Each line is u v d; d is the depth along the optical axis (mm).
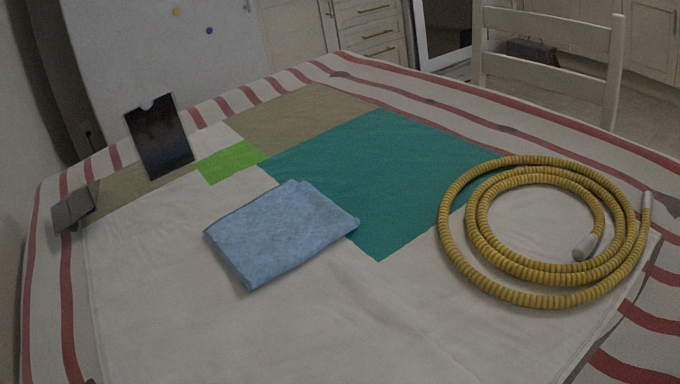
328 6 1885
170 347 316
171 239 448
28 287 384
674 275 272
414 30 2183
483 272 337
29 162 920
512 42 2562
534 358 256
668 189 368
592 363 238
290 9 1787
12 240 598
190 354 308
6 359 371
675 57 1839
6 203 634
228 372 290
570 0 2345
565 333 266
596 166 433
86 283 401
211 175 559
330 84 786
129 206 528
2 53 867
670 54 1864
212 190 524
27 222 733
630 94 2241
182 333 329
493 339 279
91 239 474
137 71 1343
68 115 1814
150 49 1339
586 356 245
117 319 349
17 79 1010
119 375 291
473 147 509
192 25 1399
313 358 294
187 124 732
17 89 985
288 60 1895
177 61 1424
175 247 434
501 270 335
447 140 534
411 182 467
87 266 426
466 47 2439
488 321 294
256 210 452
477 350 275
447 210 400
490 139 521
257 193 498
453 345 282
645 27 1946
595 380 225
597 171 424
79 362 304
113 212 522
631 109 2066
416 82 716
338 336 309
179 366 298
